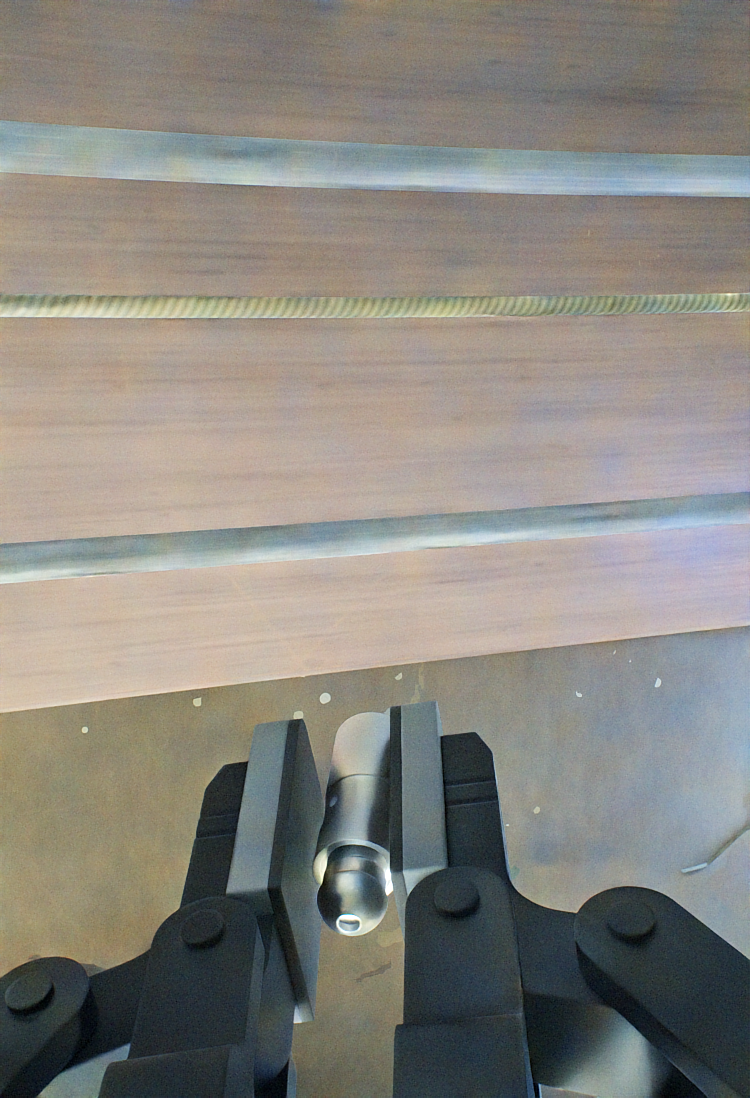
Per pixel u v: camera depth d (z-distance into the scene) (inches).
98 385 8.92
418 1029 4.81
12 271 8.60
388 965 11.36
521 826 11.66
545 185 7.37
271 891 5.96
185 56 8.81
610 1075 5.44
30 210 8.59
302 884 6.51
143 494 9.15
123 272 8.87
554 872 11.88
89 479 9.00
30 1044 5.33
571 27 9.84
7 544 7.42
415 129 9.50
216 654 9.55
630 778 12.04
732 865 12.65
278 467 9.50
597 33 9.92
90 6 8.54
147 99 8.76
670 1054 4.93
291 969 6.19
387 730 7.33
